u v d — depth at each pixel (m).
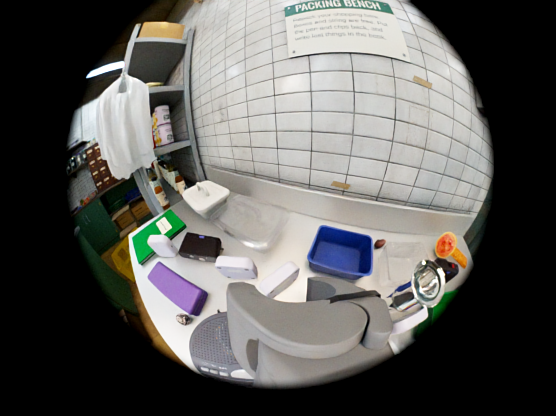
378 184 0.244
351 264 0.188
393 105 0.162
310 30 0.156
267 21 0.175
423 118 0.128
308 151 0.306
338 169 0.285
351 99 0.206
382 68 0.137
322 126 0.263
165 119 0.409
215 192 0.359
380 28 0.075
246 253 0.240
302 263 0.213
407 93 0.130
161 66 0.341
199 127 0.498
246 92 0.315
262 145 0.366
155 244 0.161
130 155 0.225
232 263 0.156
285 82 0.255
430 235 0.153
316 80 0.222
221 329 0.060
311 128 0.278
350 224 0.290
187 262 0.192
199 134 0.519
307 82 0.233
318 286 0.081
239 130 0.385
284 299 0.144
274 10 0.145
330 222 0.314
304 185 0.352
